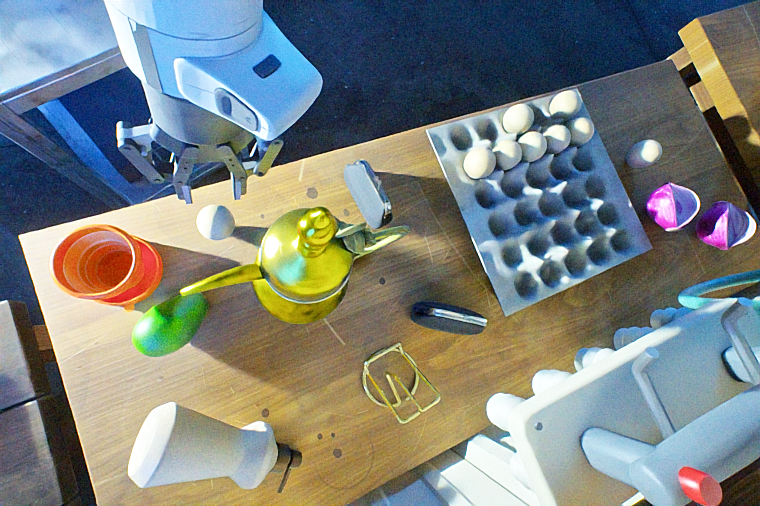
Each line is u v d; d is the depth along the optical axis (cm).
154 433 36.2
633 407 28.2
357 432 50.1
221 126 29.7
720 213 65.0
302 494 47.3
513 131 61.0
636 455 22.6
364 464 49.5
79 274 42.5
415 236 57.3
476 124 60.8
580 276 59.9
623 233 63.7
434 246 57.7
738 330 27.0
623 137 70.4
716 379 30.3
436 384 53.7
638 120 72.0
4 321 49.8
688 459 21.4
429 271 56.7
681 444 22.1
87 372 44.7
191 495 44.7
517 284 59.3
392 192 57.9
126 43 23.5
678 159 72.3
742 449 21.9
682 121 74.5
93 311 46.0
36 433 48.3
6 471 47.1
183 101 26.8
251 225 52.2
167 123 29.1
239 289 50.3
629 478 23.3
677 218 63.8
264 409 48.1
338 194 55.9
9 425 47.9
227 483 45.7
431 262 57.1
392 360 53.0
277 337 50.2
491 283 56.1
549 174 62.2
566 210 60.8
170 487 44.4
